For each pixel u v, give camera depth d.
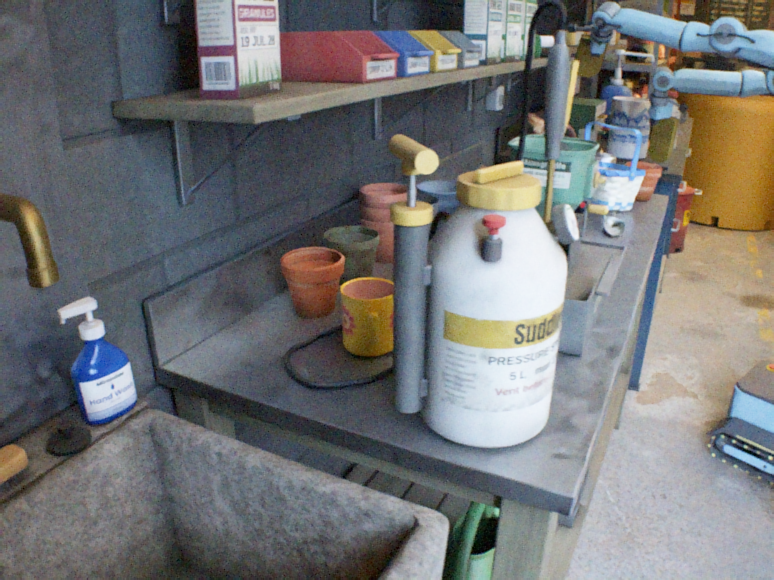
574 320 0.942
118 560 0.765
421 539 0.603
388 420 0.811
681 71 1.886
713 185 4.303
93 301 0.738
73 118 0.745
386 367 0.937
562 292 0.711
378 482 1.587
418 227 0.679
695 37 1.592
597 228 1.572
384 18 1.407
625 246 1.401
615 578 1.551
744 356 2.634
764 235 4.249
